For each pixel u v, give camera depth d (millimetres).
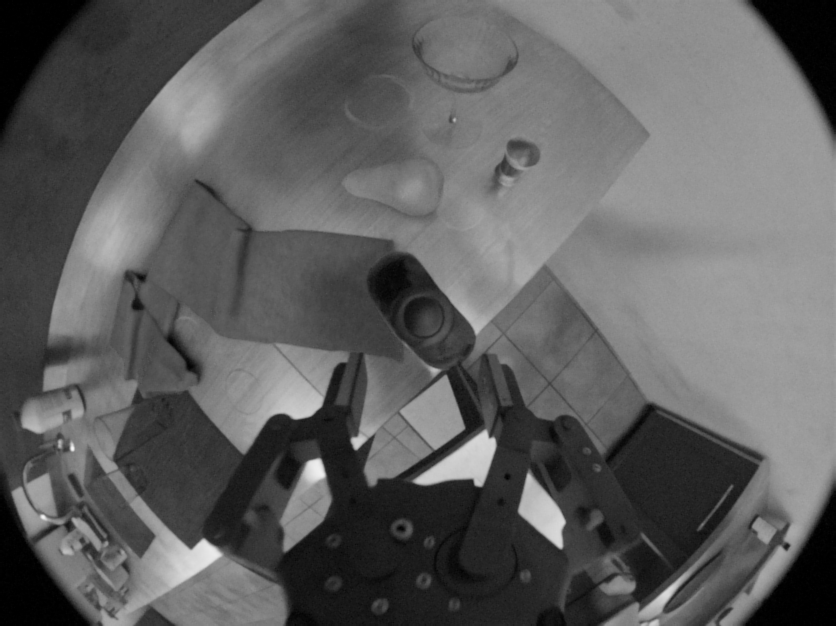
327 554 60
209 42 255
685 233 446
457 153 351
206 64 290
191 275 350
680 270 533
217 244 352
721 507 475
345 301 355
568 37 314
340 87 346
